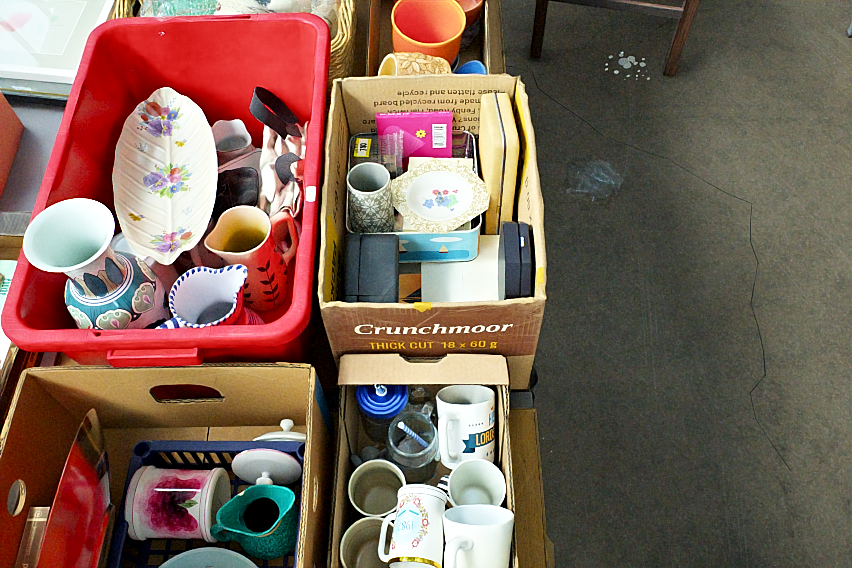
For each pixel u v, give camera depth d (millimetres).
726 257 2143
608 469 1839
